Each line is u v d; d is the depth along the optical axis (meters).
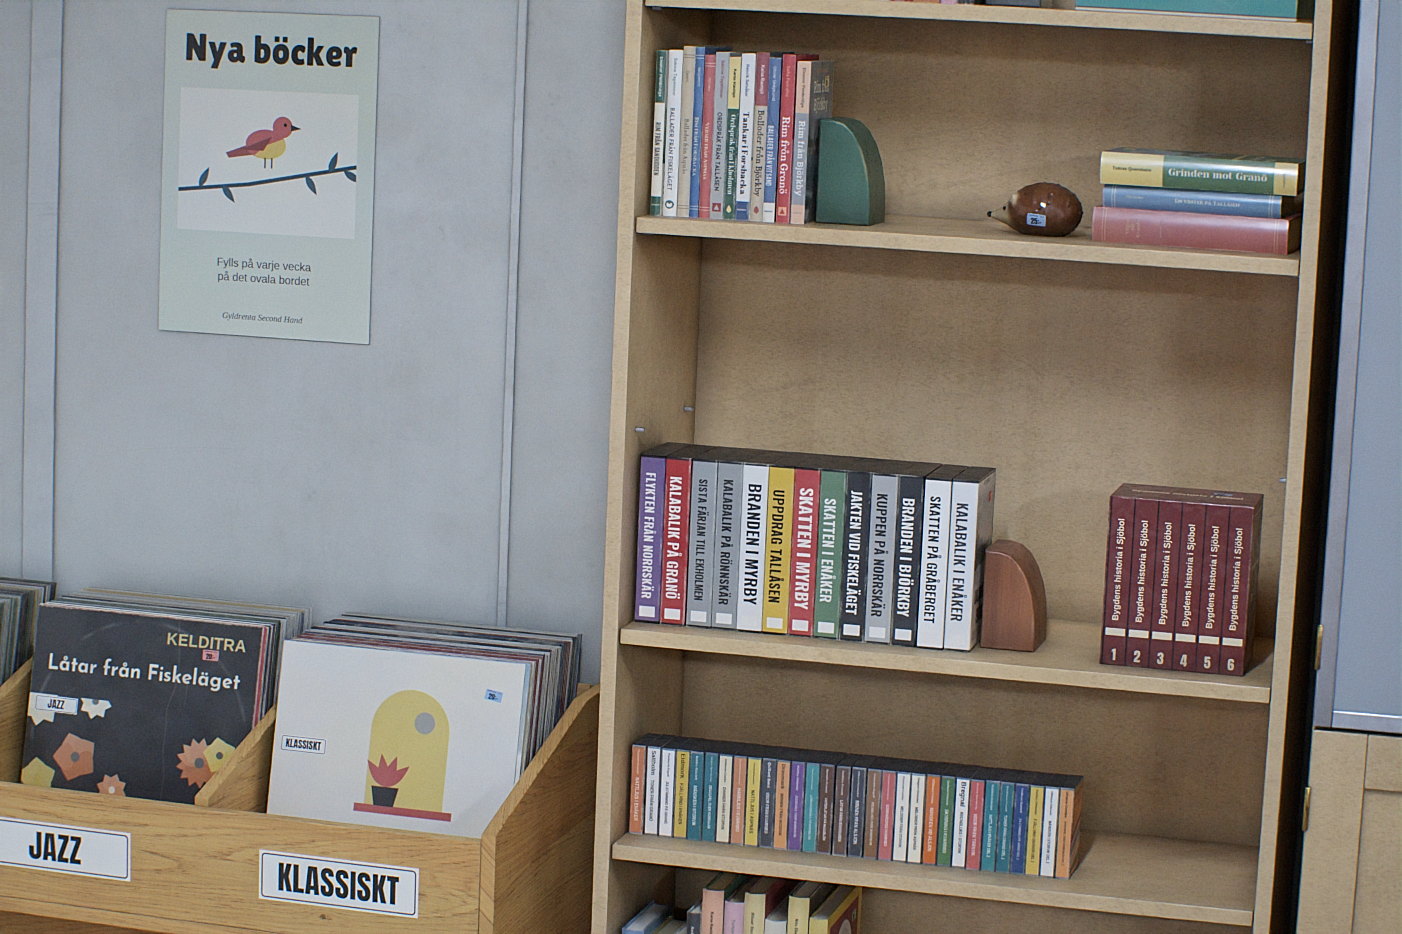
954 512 3.824
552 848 4.052
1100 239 3.768
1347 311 3.607
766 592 3.896
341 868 3.883
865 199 3.836
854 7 3.730
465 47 4.194
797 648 3.846
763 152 3.832
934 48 4.021
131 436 4.384
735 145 3.834
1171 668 3.785
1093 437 4.033
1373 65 3.564
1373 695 3.661
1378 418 3.620
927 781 3.888
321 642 4.093
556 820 4.059
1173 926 4.087
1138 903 3.780
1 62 4.364
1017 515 4.070
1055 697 4.088
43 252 4.378
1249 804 4.042
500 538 4.262
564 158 4.179
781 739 4.186
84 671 4.225
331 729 4.071
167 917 3.952
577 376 4.212
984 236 3.764
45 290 4.384
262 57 4.264
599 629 4.249
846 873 3.866
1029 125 4.003
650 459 3.911
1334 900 3.695
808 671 4.166
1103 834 4.073
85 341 4.384
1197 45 3.938
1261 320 3.961
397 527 4.302
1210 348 3.982
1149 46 3.953
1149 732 4.063
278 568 4.354
